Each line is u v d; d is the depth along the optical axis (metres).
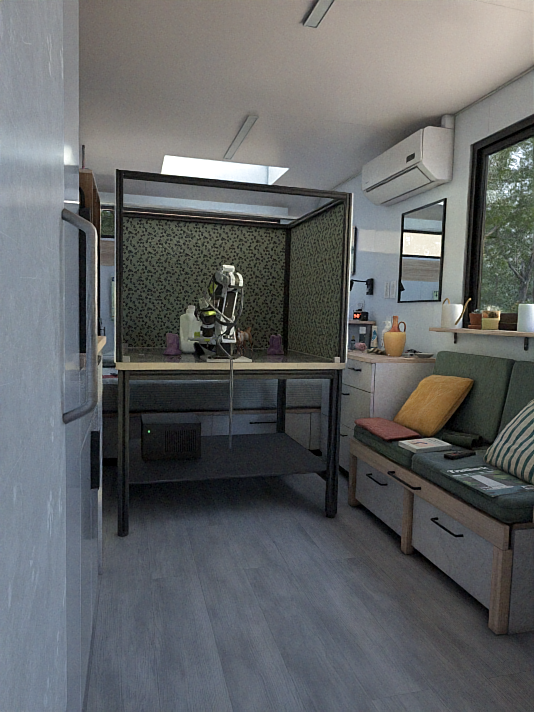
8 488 0.419
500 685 1.449
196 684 1.421
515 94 2.402
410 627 1.711
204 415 3.486
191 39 2.142
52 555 0.660
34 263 0.527
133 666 1.486
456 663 1.537
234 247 3.330
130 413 3.356
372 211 3.821
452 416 2.625
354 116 2.912
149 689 1.397
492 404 2.367
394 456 2.339
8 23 0.411
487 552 1.749
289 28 2.040
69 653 0.925
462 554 1.881
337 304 2.658
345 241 2.503
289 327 3.421
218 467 2.642
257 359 2.608
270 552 2.225
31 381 0.514
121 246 2.221
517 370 2.262
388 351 3.035
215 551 2.220
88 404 0.761
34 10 0.520
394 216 3.501
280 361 2.529
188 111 2.906
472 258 2.743
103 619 1.708
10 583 0.428
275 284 3.427
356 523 2.565
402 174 3.028
